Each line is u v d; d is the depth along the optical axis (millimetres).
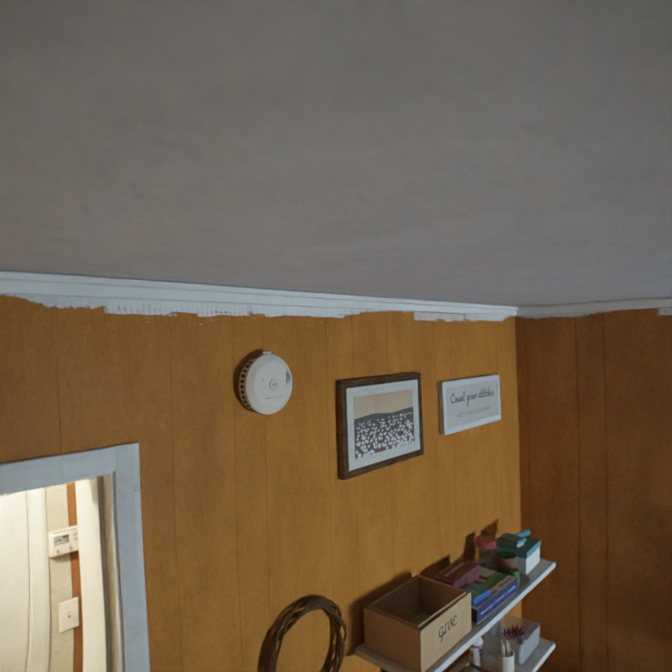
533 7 181
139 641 888
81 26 184
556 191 423
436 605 1445
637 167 361
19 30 188
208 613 1008
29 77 218
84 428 846
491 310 1915
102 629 899
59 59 205
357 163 344
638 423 1781
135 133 283
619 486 1825
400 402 1469
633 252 747
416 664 1209
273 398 1088
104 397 873
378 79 233
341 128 287
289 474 1175
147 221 487
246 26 189
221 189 394
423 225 537
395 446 1444
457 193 422
